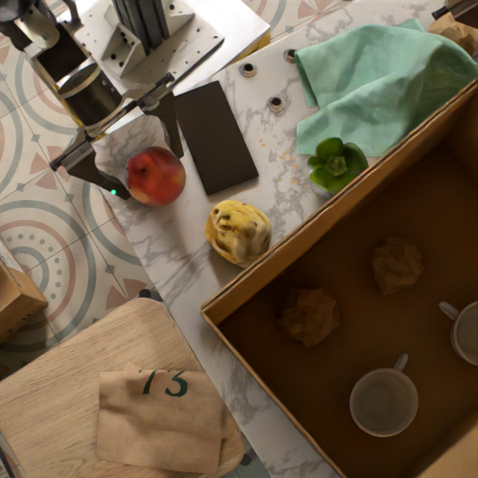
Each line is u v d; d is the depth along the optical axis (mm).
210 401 1213
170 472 1210
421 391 948
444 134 955
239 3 1345
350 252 983
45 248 1745
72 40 754
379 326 964
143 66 1312
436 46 965
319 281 976
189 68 1312
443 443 903
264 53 1040
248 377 958
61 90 802
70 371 1242
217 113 1016
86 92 785
